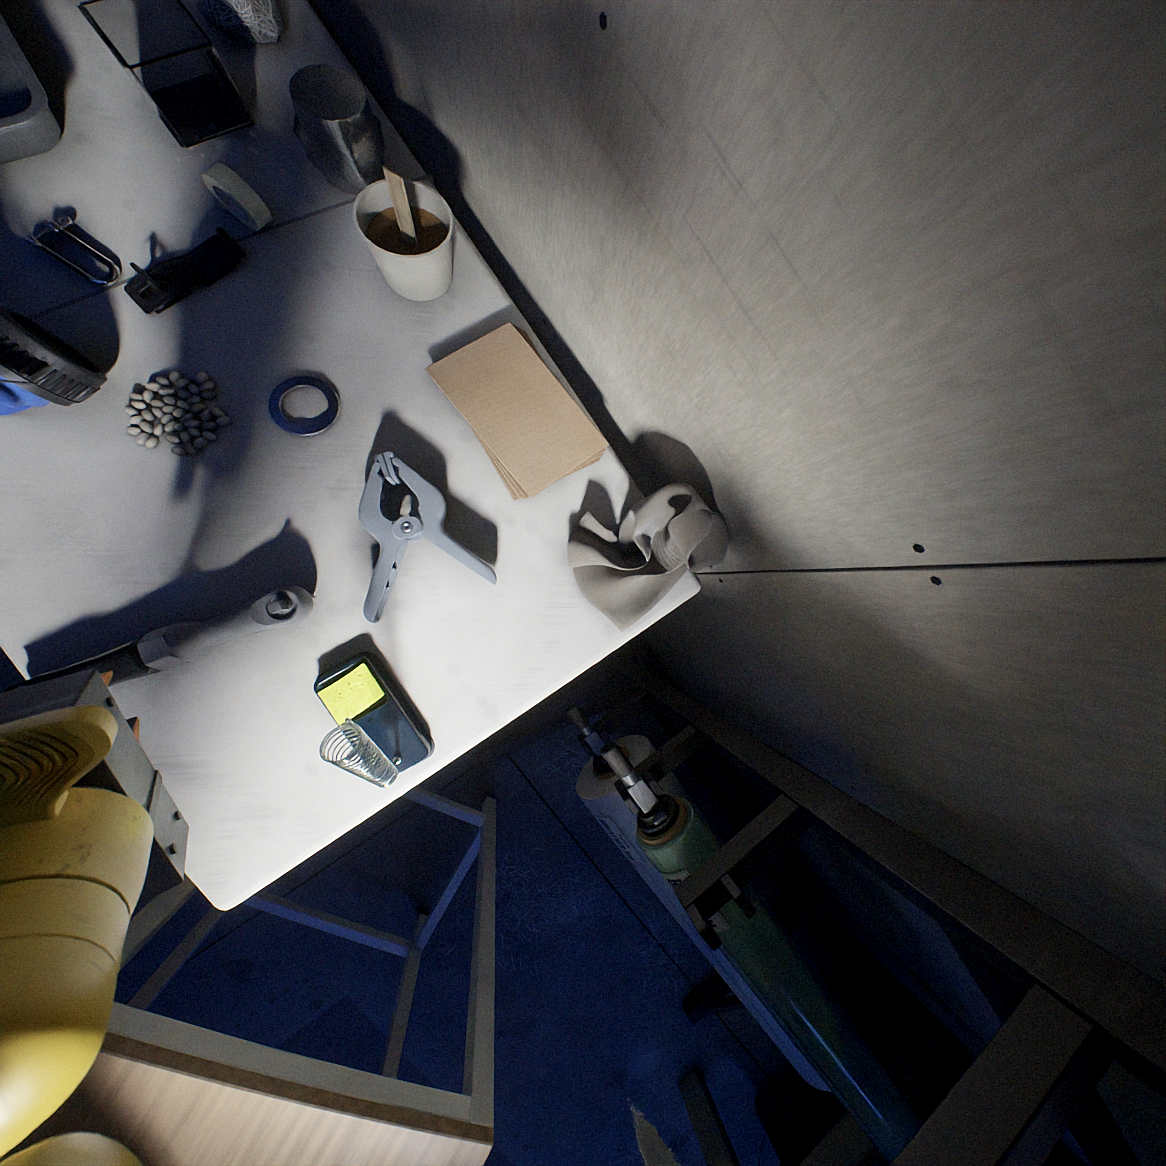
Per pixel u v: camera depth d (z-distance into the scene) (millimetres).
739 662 683
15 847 144
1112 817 259
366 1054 1000
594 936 1164
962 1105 199
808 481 321
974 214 156
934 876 299
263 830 382
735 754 552
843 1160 906
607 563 451
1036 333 162
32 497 352
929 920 649
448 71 374
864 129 167
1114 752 234
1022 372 173
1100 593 196
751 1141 1240
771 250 234
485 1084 445
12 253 357
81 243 364
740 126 205
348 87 362
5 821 151
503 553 455
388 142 451
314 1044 973
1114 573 186
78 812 167
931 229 170
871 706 431
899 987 1175
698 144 229
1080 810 278
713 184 237
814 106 176
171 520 380
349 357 428
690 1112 1116
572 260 401
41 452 356
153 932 436
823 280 221
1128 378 147
